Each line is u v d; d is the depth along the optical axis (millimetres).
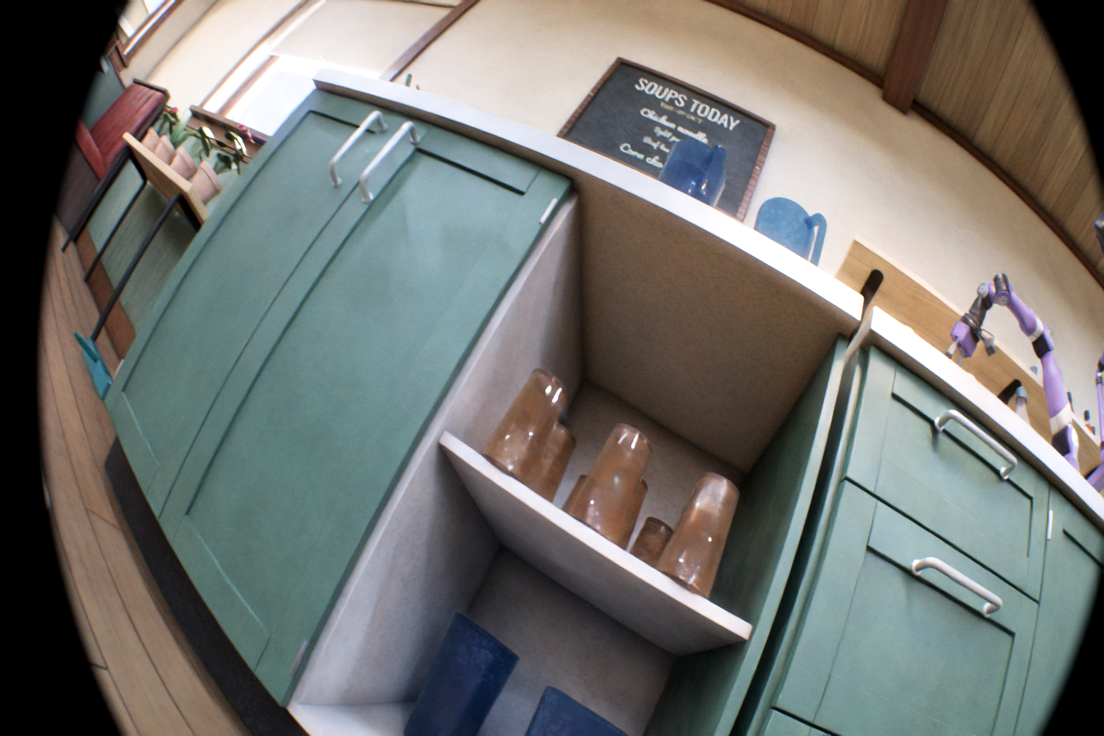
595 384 1227
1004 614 462
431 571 758
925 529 532
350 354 651
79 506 446
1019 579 478
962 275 1415
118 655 328
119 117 1966
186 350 665
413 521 641
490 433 795
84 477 520
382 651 672
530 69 1810
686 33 1926
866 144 1663
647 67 1768
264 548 541
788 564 545
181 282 723
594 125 1637
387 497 576
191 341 672
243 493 569
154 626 463
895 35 1656
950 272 1418
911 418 597
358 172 787
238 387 626
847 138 1669
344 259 719
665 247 761
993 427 570
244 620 494
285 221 763
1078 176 1304
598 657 984
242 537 545
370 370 641
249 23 2392
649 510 1109
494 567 1063
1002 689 423
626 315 950
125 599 430
